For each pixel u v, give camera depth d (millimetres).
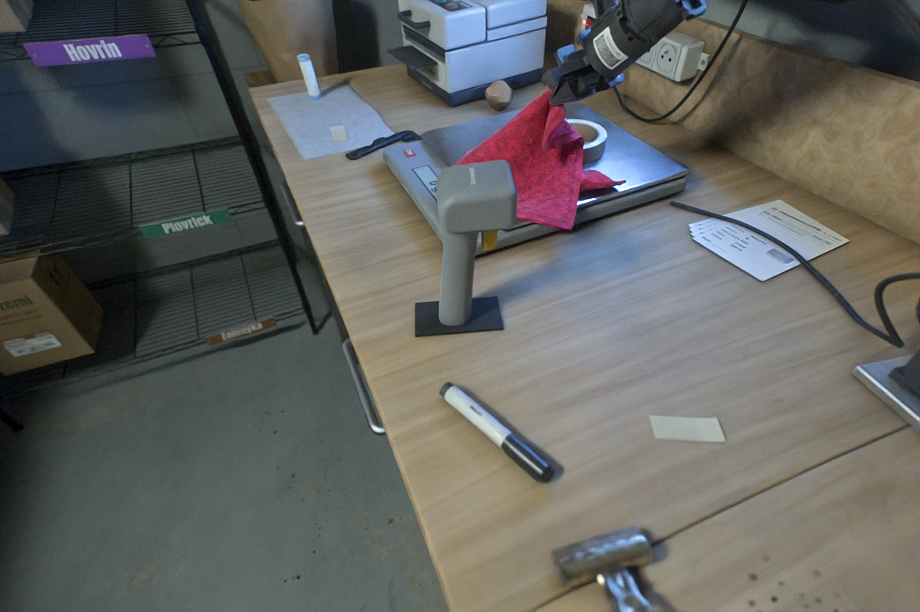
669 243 719
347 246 741
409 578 1262
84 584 1305
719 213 766
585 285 662
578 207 728
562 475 474
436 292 662
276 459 1501
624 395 536
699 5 524
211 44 1214
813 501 457
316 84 1100
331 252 731
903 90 666
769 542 433
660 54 925
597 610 400
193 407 1647
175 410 1643
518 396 538
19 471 1528
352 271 699
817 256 687
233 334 1703
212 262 2024
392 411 530
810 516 448
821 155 768
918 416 501
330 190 854
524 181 738
